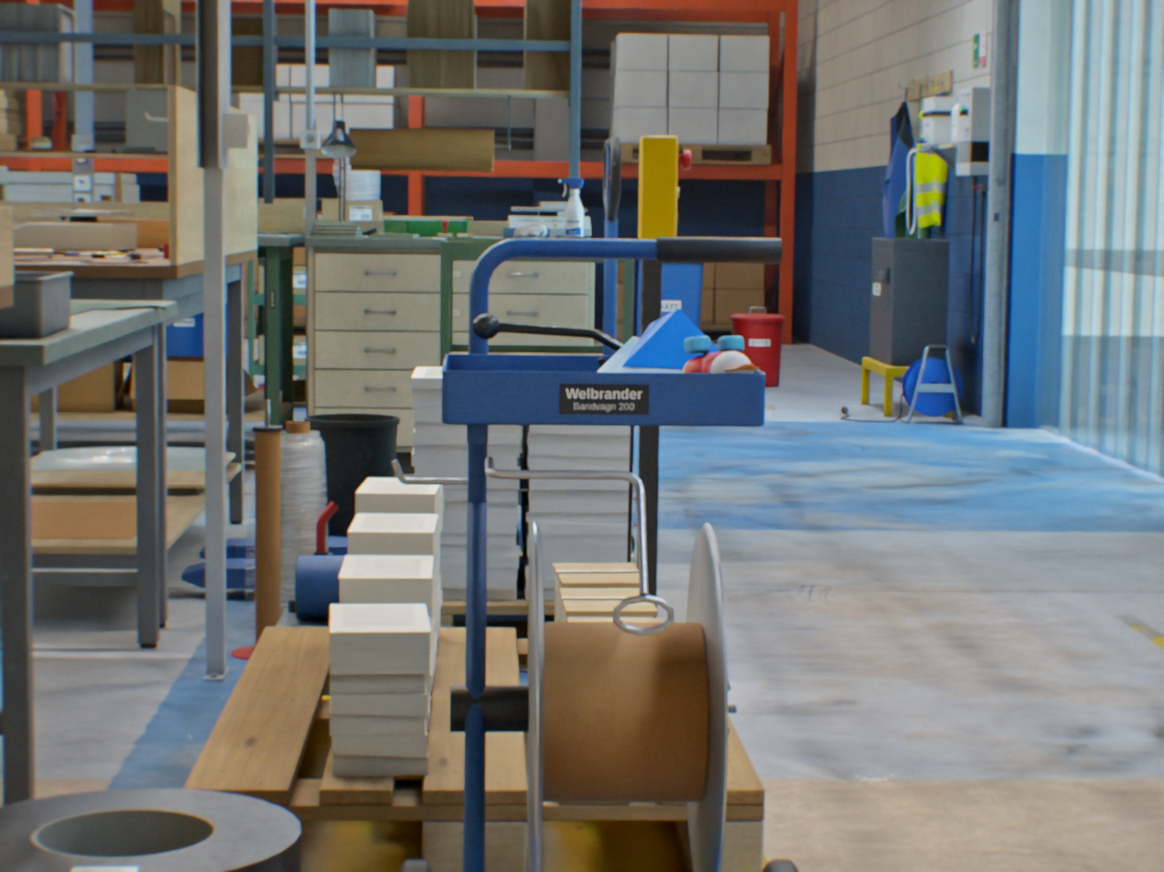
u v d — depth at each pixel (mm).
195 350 11336
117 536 5614
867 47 14735
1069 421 10126
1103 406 9524
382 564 3548
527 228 8604
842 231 15699
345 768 3167
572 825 3460
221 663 4925
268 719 3509
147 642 5230
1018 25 10578
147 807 2708
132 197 14636
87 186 11656
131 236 6453
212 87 4796
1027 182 10627
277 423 8573
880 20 14259
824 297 16501
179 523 5857
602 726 2579
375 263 8508
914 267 11246
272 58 9192
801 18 17807
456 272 8524
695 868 2734
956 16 11967
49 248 6210
